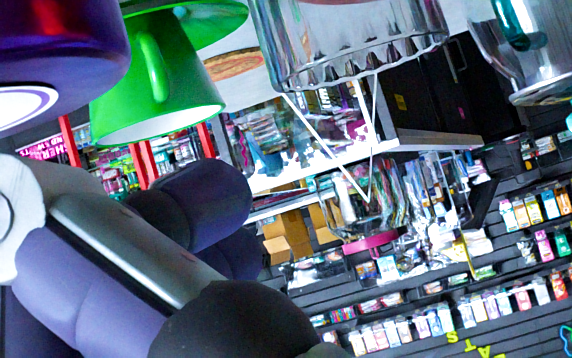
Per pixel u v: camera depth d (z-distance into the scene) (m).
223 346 0.103
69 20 0.176
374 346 5.701
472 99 3.844
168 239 0.121
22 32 0.167
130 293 0.109
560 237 5.422
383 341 5.672
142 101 0.526
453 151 3.271
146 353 0.107
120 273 0.111
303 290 5.975
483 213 4.047
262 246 6.060
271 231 4.432
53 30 0.172
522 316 5.623
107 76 0.204
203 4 0.554
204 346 0.104
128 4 0.535
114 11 0.194
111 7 0.193
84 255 0.112
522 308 5.464
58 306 0.112
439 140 2.691
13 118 0.211
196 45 0.627
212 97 0.547
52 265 0.113
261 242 6.059
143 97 0.527
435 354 5.752
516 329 5.629
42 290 0.113
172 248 0.117
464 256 2.986
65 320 0.112
